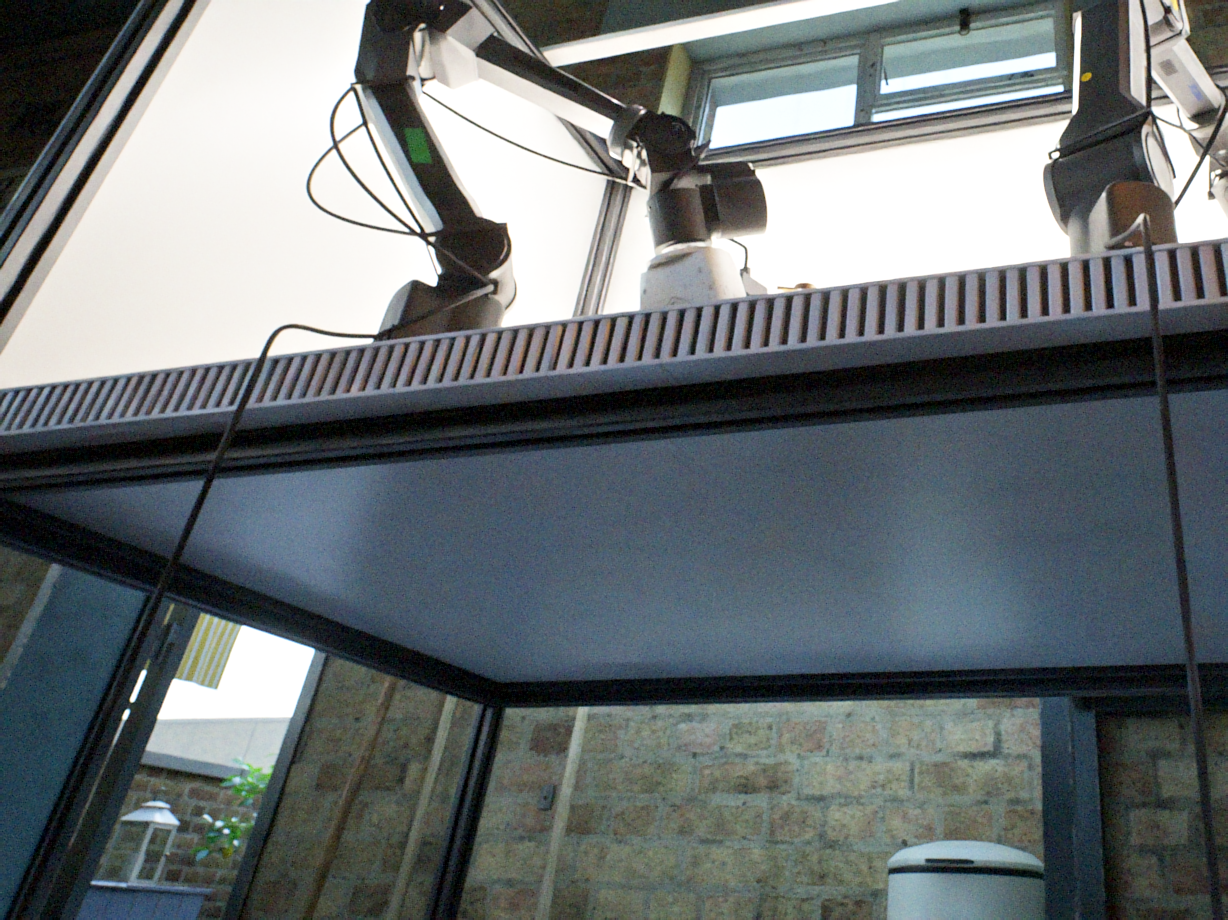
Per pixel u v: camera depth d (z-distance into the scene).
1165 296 0.578
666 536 0.968
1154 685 1.308
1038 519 0.897
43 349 1.025
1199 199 1.736
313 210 1.370
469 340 0.710
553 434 0.702
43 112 4.066
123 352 1.102
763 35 3.294
